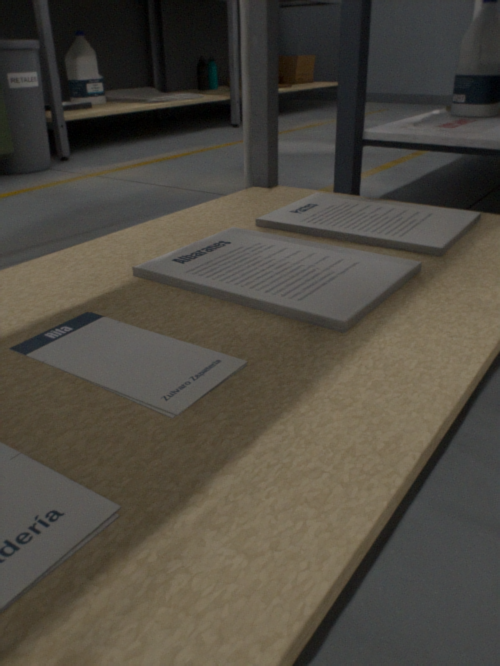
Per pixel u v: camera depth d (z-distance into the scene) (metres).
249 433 0.425
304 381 0.490
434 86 4.516
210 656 0.269
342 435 0.421
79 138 3.182
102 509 0.354
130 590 0.303
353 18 1.447
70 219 1.654
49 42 2.332
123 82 3.584
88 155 2.657
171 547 0.329
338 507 0.355
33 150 2.270
